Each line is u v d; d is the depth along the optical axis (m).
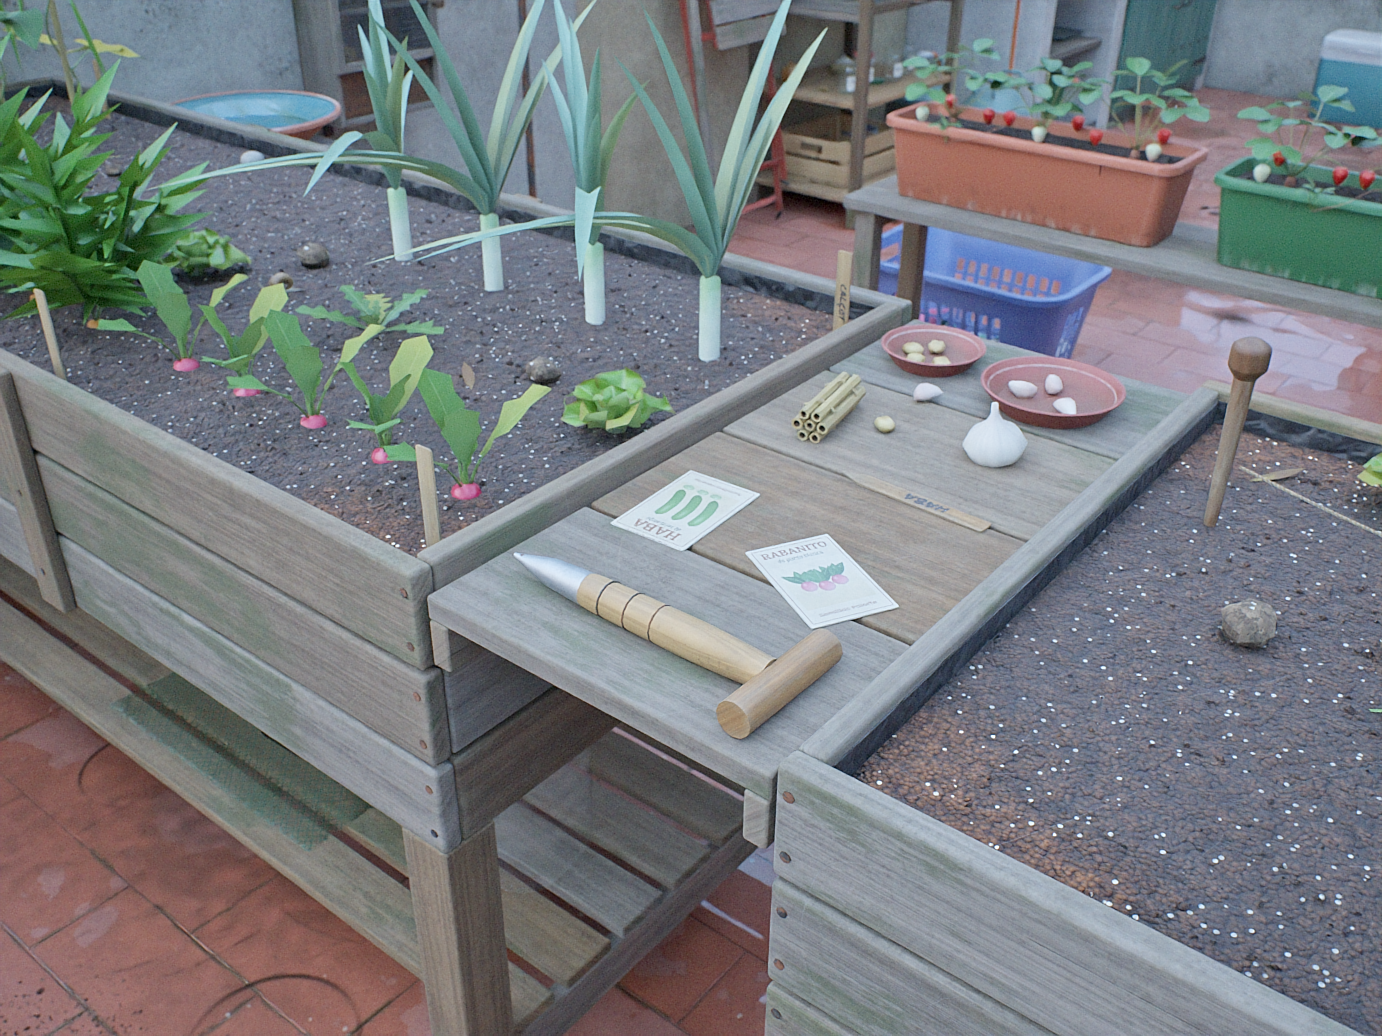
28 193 1.384
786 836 0.823
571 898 1.516
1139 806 0.820
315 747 1.211
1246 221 2.247
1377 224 2.116
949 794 0.828
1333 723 0.892
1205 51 5.969
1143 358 3.363
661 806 1.648
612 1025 1.582
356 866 1.551
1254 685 0.931
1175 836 0.798
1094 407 1.285
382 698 1.090
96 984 1.629
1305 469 1.213
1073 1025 0.729
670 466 1.177
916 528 1.086
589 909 1.500
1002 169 2.492
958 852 0.738
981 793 0.829
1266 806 0.822
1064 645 0.970
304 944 1.686
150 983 1.631
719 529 1.082
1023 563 1.004
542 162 3.668
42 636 1.949
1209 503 1.114
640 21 3.794
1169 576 1.054
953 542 1.067
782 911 0.855
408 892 1.516
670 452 1.204
